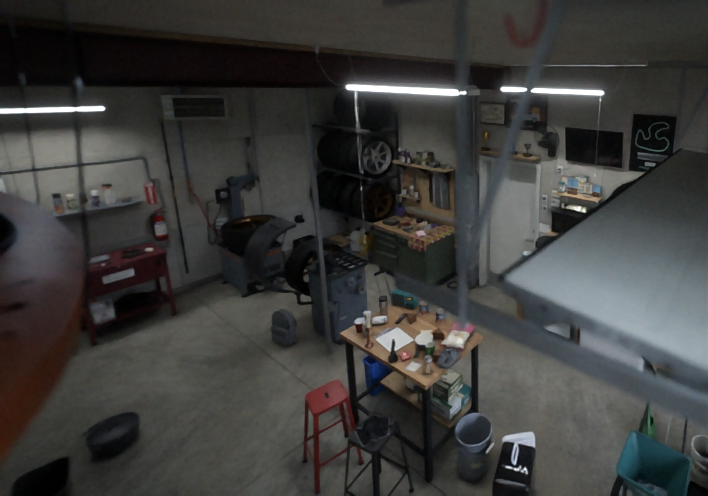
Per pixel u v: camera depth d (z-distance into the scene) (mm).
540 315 991
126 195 4897
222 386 3885
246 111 5927
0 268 1090
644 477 2794
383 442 2641
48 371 816
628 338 857
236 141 5866
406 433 3433
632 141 4312
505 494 2657
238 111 5835
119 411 3561
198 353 4334
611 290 1017
